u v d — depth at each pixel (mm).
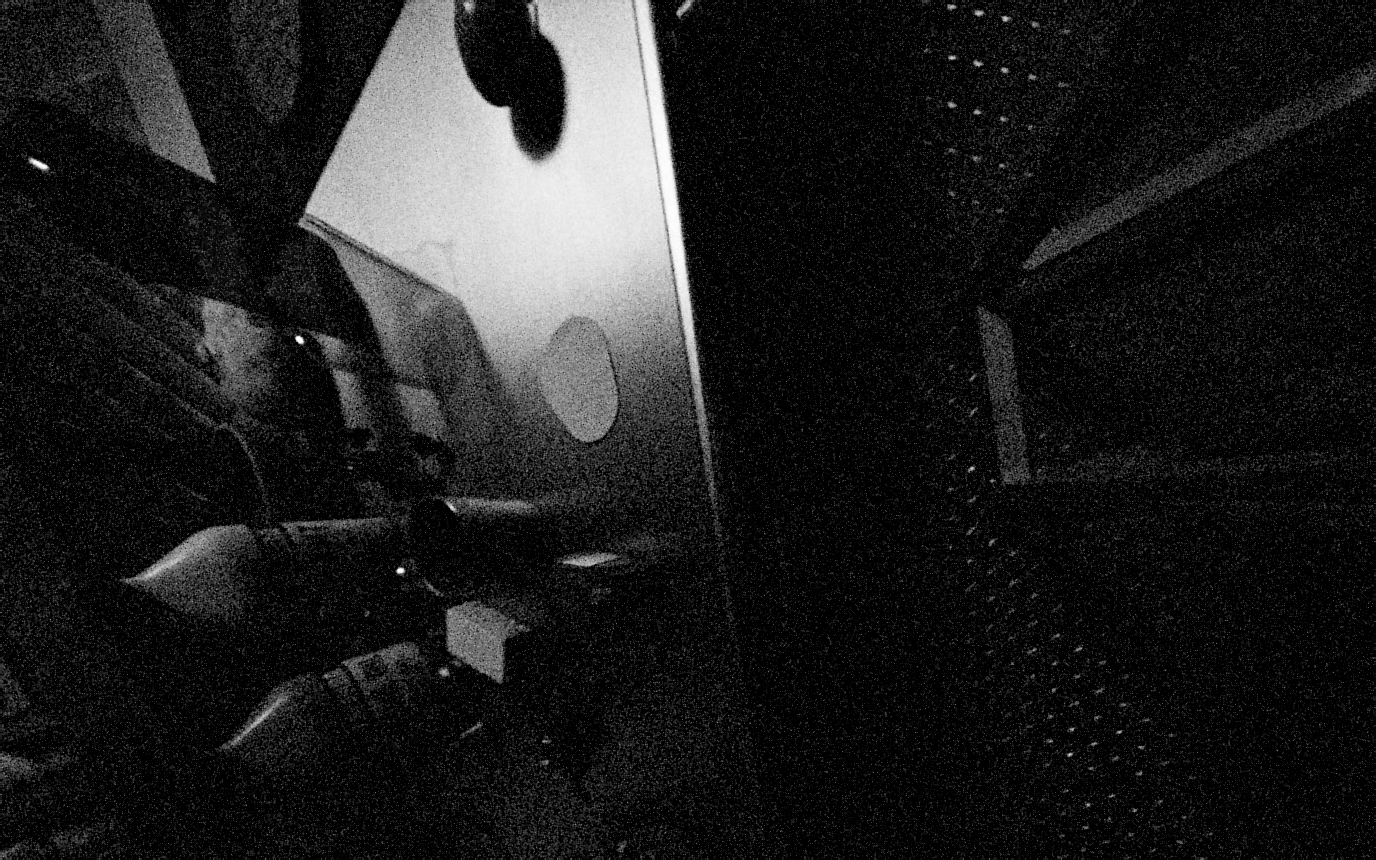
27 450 367
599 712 352
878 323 767
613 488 272
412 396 351
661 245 209
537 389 279
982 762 910
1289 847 699
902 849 1077
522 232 248
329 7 267
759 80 747
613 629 312
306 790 550
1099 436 666
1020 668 819
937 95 642
